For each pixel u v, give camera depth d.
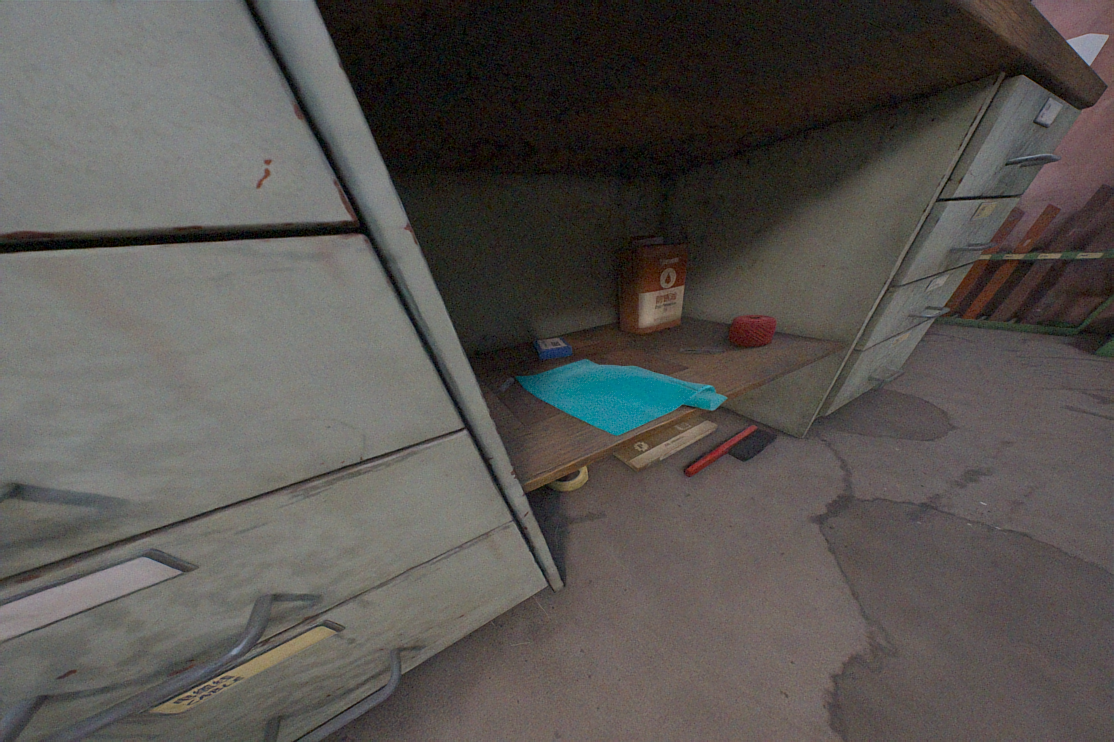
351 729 0.357
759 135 0.503
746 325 0.591
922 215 0.443
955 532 0.511
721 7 0.210
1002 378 0.954
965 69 0.337
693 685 0.366
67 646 0.152
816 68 0.304
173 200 0.100
